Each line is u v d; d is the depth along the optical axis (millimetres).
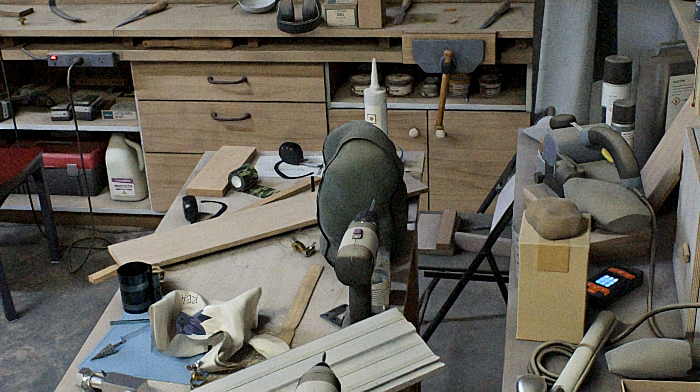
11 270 3840
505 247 2830
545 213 1593
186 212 2211
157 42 3607
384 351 1571
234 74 3663
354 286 1612
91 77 4339
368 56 3484
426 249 2867
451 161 3664
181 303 1834
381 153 1877
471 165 3658
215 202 2319
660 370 1505
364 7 3379
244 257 2076
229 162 2480
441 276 2818
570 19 2995
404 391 2415
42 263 3879
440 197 3732
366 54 3483
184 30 3504
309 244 2114
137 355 1766
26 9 3788
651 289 1736
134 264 1910
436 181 3708
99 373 1725
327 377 1302
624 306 1746
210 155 2575
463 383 3062
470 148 3631
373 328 1617
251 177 2363
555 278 1606
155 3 3853
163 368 1726
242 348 1775
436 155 3664
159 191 3923
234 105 3715
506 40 3522
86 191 4112
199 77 3691
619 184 1858
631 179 1772
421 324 3369
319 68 3598
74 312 3541
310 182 2368
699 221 1543
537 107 3158
